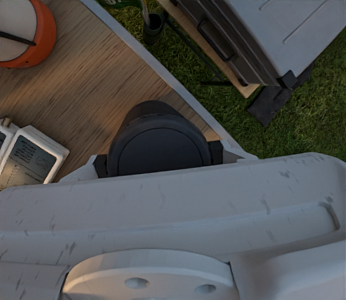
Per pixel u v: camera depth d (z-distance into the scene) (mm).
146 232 77
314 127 1148
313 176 88
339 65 1043
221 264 56
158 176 105
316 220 70
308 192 80
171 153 134
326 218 69
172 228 78
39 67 234
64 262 67
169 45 920
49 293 54
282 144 1155
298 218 72
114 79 252
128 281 52
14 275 59
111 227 78
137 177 106
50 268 62
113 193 97
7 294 52
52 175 249
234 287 54
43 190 104
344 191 75
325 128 1167
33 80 238
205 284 51
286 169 96
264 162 104
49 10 204
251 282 50
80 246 74
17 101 242
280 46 351
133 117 145
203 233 74
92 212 86
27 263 64
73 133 264
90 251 71
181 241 72
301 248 53
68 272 61
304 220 71
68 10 220
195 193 90
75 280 51
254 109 1035
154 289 52
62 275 60
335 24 349
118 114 265
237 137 1101
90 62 242
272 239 67
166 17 592
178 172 106
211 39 483
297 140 1158
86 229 78
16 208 93
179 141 132
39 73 237
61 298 57
